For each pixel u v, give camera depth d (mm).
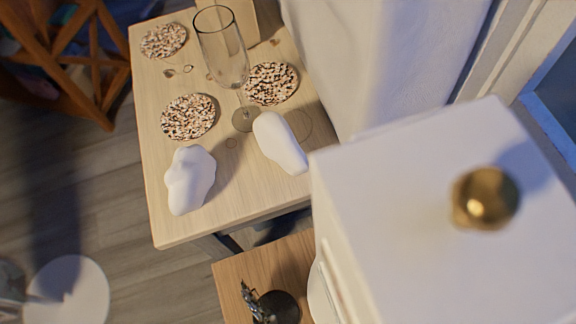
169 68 655
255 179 535
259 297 408
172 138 568
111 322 1167
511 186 129
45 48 1126
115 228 1338
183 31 690
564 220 154
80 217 1365
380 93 383
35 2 1033
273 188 526
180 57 668
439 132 180
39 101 1526
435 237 154
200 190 491
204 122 579
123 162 1482
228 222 506
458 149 174
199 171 476
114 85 1543
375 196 164
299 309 440
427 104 448
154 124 593
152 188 535
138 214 1363
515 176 166
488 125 181
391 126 188
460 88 472
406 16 300
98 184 1435
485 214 126
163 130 574
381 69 345
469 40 356
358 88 383
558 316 134
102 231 1333
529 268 145
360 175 170
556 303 137
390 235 155
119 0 2048
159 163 556
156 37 686
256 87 610
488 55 414
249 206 514
